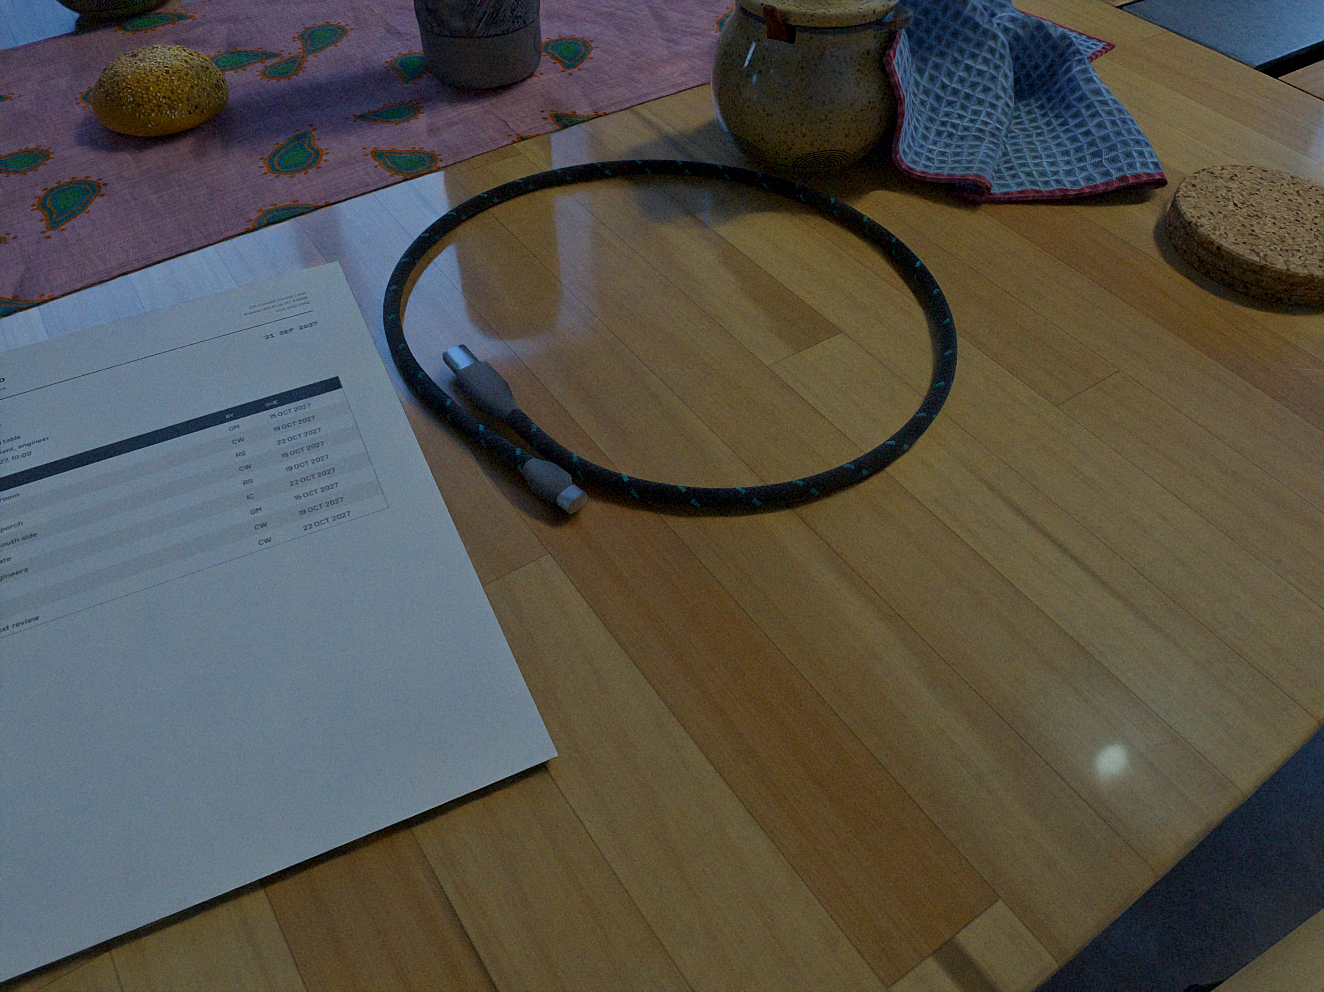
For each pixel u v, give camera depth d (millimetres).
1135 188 514
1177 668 316
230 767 287
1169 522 358
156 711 299
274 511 353
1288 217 465
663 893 268
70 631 318
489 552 347
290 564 337
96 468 368
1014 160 518
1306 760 1095
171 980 251
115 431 381
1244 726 302
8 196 506
